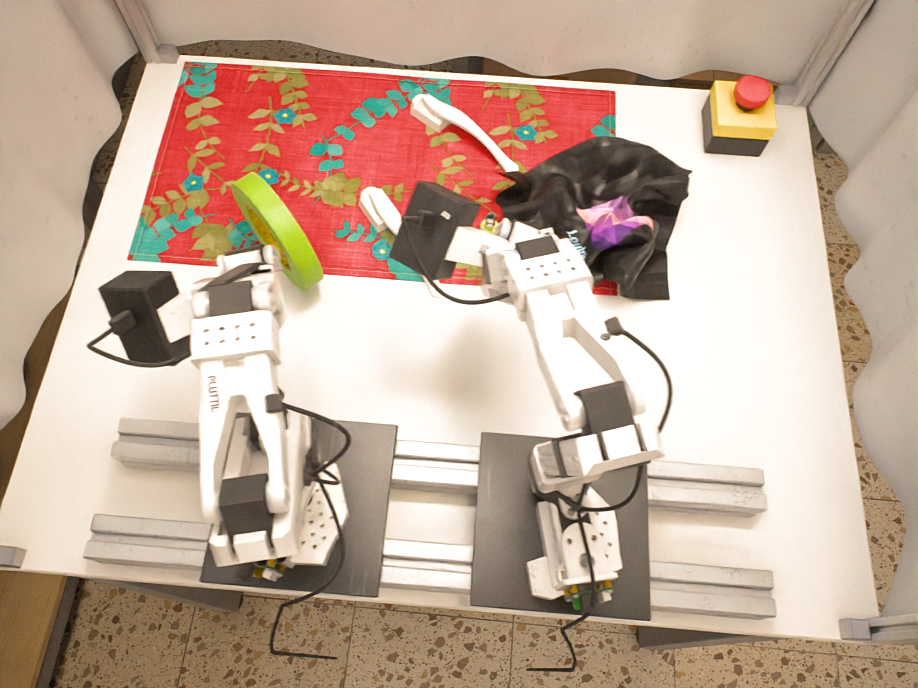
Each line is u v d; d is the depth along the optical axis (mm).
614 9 871
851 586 699
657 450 444
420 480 697
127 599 1396
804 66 914
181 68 954
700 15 860
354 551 664
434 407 769
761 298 823
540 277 513
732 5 861
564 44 907
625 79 1712
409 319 810
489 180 884
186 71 950
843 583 700
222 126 915
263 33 965
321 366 786
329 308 815
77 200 856
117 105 914
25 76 749
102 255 840
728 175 891
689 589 665
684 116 927
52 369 783
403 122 919
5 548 691
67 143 833
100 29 900
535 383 780
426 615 1388
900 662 1360
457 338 801
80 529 716
